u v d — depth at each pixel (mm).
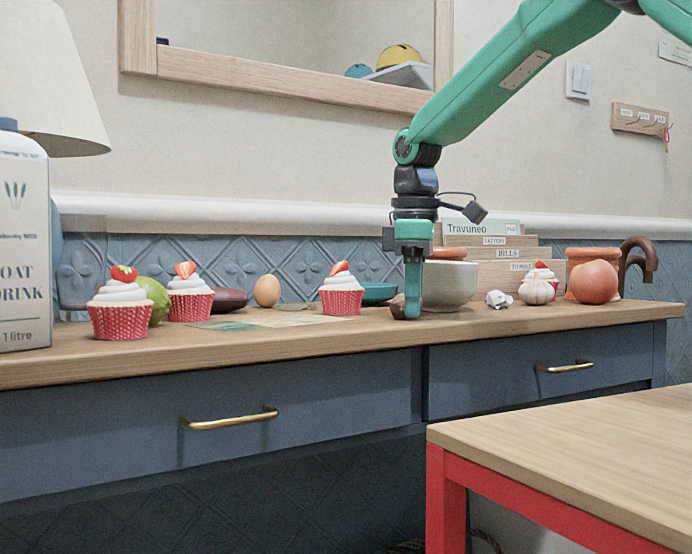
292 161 1189
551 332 1022
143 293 730
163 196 1049
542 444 578
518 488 532
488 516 1240
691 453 555
